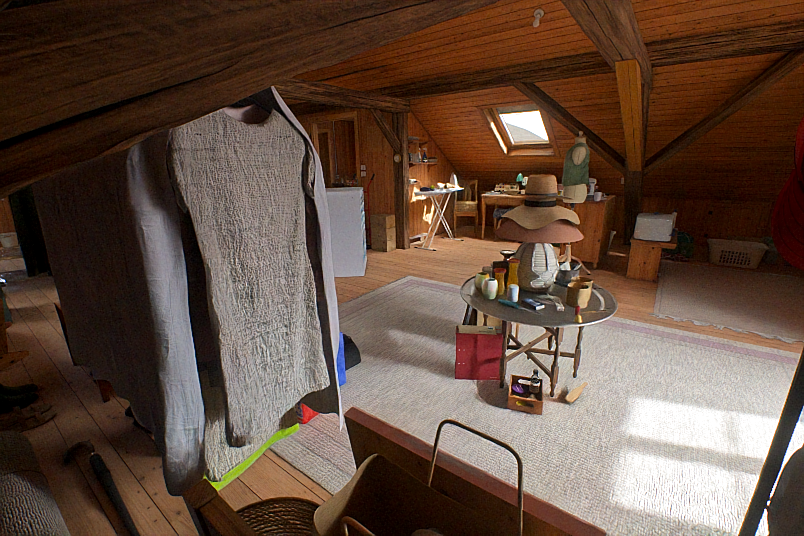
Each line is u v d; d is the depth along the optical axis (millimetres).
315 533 605
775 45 2803
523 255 2155
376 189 5717
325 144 8388
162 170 758
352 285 4036
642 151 3951
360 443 889
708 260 4642
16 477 1321
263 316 972
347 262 4297
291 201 985
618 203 5963
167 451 890
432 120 5545
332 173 8571
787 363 2284
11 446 1482
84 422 1923
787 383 2082
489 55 4014
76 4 240
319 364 1164
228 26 322
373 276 4334
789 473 426
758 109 3558
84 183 974
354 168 9146
